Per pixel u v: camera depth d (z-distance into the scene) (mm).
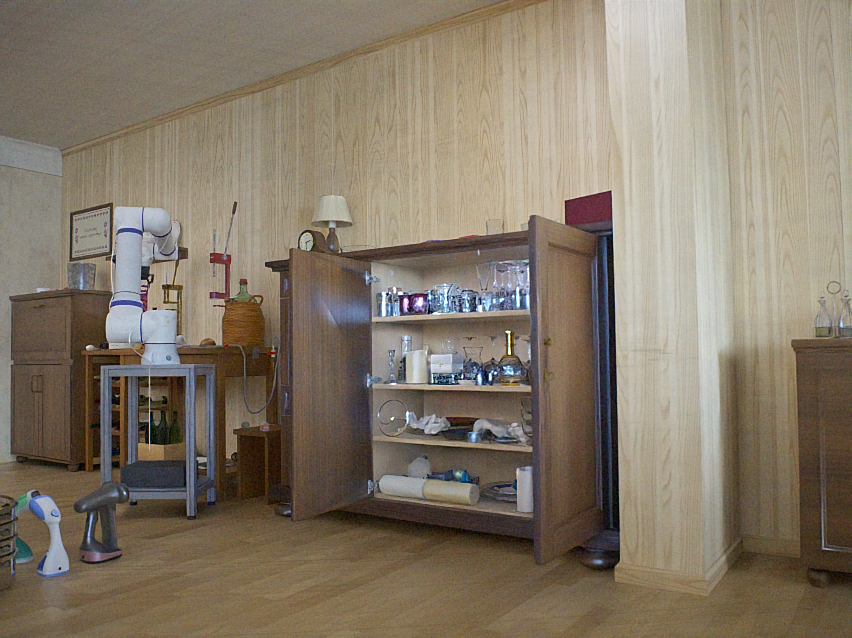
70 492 4195
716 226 2642
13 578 2440
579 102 3269
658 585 2379
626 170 2502
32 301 5272
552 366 2307
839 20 2661
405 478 3246
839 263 2646
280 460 3906
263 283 4435
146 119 5138
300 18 3631
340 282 3119
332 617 2163
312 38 3868
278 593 2388
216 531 3248
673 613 2144
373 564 2716
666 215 2417
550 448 2246
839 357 2272
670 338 2398
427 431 3204
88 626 2084
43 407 5140
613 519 2657
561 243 2373
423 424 3282
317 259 2979
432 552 2873
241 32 3775
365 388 3263
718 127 2753
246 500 3950
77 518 3511
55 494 4132
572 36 3297
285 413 3598
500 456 3417
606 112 3193
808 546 2305
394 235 3859
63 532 3225
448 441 3085
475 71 3595
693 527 2334
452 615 2169
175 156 4994
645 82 2470
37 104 4764
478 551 2878
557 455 2315
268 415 4276
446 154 3682
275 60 4152
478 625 2085
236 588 2441
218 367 3946
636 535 2442
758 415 2795
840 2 2659
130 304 3635
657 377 2419
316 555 2847
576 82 3280
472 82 3604
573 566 2650
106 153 5507
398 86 3874
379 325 3398
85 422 5008
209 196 4763
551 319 2314
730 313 2795
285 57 4112
